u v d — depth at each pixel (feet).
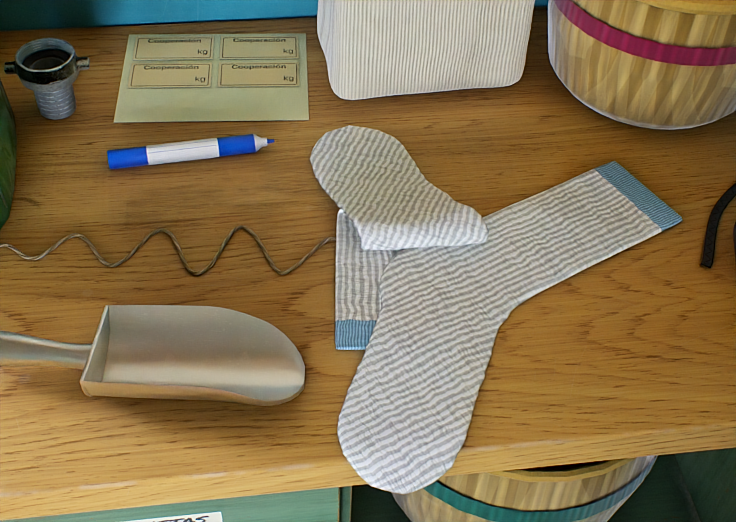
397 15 2.565
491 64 2.726
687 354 2.173
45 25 2.934
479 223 2.318
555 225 2.409
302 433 2.001
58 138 2.595
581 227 2.405
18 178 2.486
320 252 2.346
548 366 2.138
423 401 2.049
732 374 2.140
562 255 2.344
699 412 2.069
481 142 2.642
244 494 1.996
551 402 2.073
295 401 2.053
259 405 2.044
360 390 2.062
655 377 2.127
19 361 1.996
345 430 1.994
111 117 2.661
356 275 2.277
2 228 2.365
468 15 2.601
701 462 3.384
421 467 1.953
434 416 2.023
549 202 2.463
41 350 1.998
